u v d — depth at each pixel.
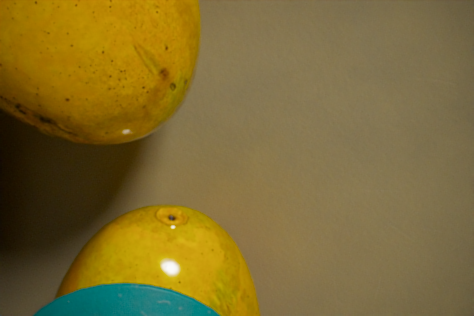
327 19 0.311
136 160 0.343
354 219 0.338
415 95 0.316
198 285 0.306
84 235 0.359
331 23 0.311
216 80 0.326
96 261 0.311
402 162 0.326
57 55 0.266
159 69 0.277
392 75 0.315
